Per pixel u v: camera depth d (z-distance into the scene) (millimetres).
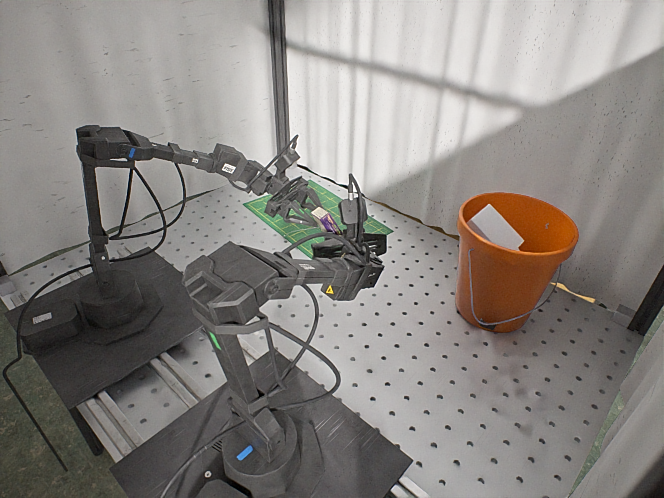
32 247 1294
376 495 754
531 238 1146
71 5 1107
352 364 1032
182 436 833
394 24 1281
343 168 1686
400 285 1257
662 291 1049
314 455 799
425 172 1434
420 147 1404
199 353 1050
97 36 1183
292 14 1530
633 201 1053
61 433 1793
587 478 689
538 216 1115
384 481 773
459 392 976
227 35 1463
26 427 1810
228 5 1424
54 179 1256
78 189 1313
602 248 1143
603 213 1100
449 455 861
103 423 857
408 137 1411
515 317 1060
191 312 1092
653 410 486
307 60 1569
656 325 2336
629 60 937
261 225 1486
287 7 1524
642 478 108
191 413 872
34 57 1099
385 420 919
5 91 1092
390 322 1142
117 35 1223
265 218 1515
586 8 951
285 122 1746
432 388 984
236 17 1464
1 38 1040
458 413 935
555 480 826
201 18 1369
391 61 1340
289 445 737
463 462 850
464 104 1247
